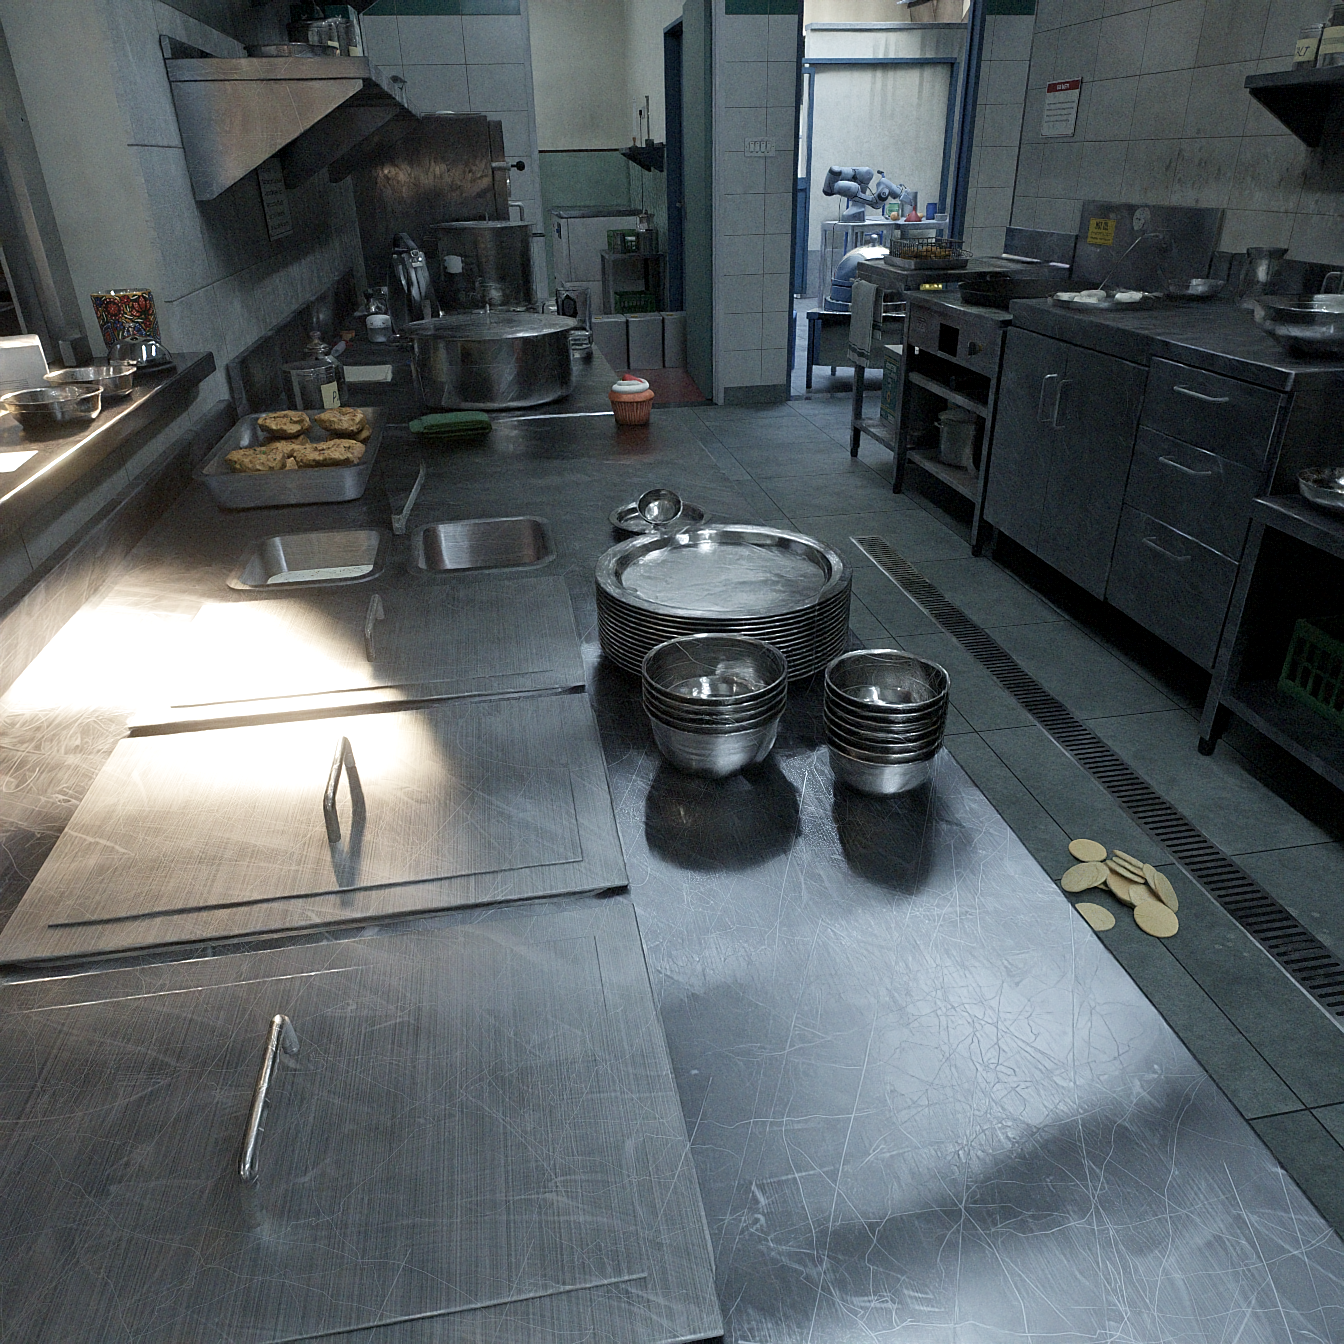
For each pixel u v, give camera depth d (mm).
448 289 3060
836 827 642
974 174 5408
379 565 1072
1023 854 614
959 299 3572
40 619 888
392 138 3027
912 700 689
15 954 544
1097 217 3709
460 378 1801
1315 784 2215
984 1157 429
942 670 663
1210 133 3130
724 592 833
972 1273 384
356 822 645
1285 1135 1429
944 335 3912
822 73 9133
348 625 922
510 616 933
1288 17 2786
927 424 4295
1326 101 2675
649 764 714
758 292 5495
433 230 3342
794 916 568
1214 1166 422
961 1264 387
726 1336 366
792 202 5313
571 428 1618
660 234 7938
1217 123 3096
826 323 5798
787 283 5500
